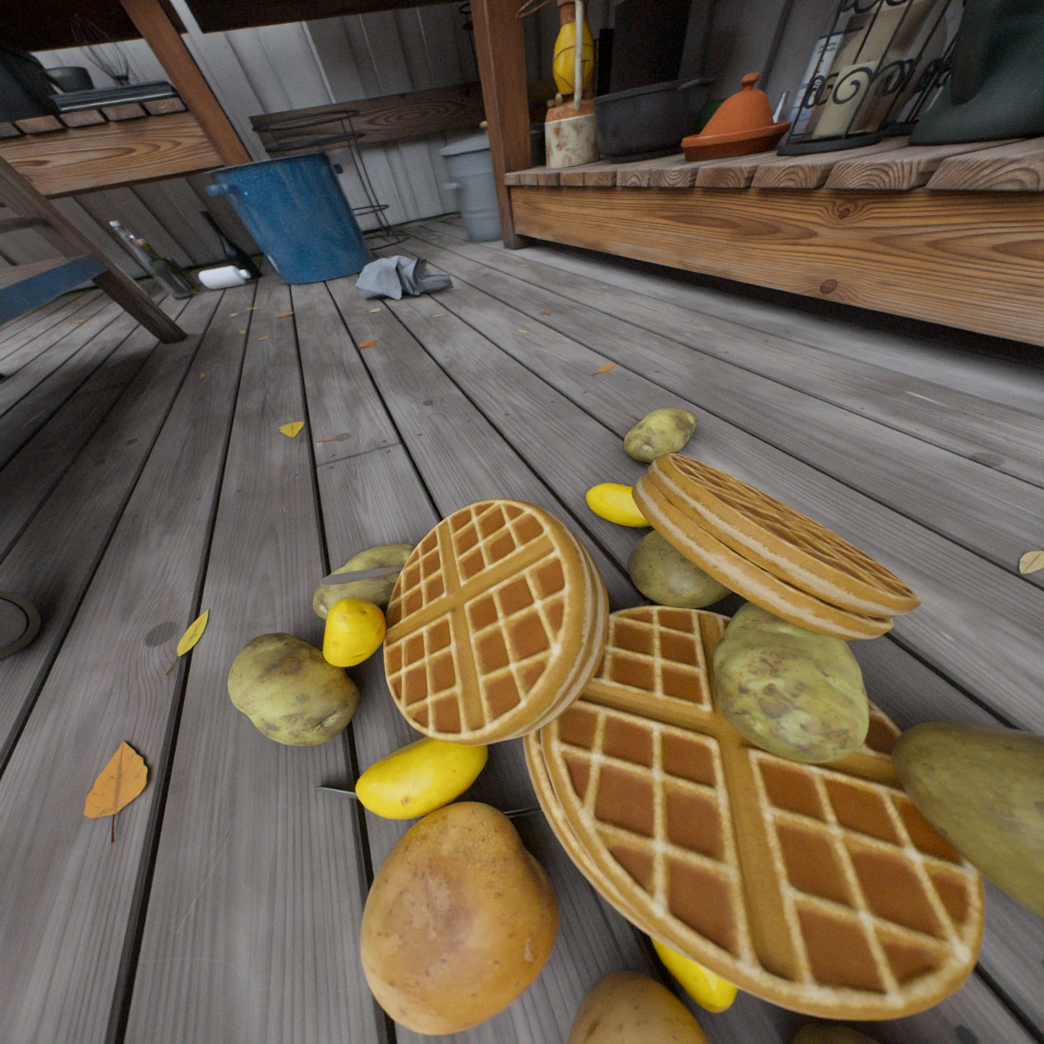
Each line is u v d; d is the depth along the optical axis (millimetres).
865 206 427
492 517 226
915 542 283
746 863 131
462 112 1582
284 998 164
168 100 1057
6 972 181
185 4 1260
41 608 349
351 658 231
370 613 230
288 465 470
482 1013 129
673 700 179
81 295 1691
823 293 508
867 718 145
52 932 189
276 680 221
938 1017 141
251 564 355
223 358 804
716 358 534
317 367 698
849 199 437
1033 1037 137
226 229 1778
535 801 202
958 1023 139
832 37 615
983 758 124
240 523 401
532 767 167
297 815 211
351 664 238
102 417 659
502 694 156
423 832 167
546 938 142
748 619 195
